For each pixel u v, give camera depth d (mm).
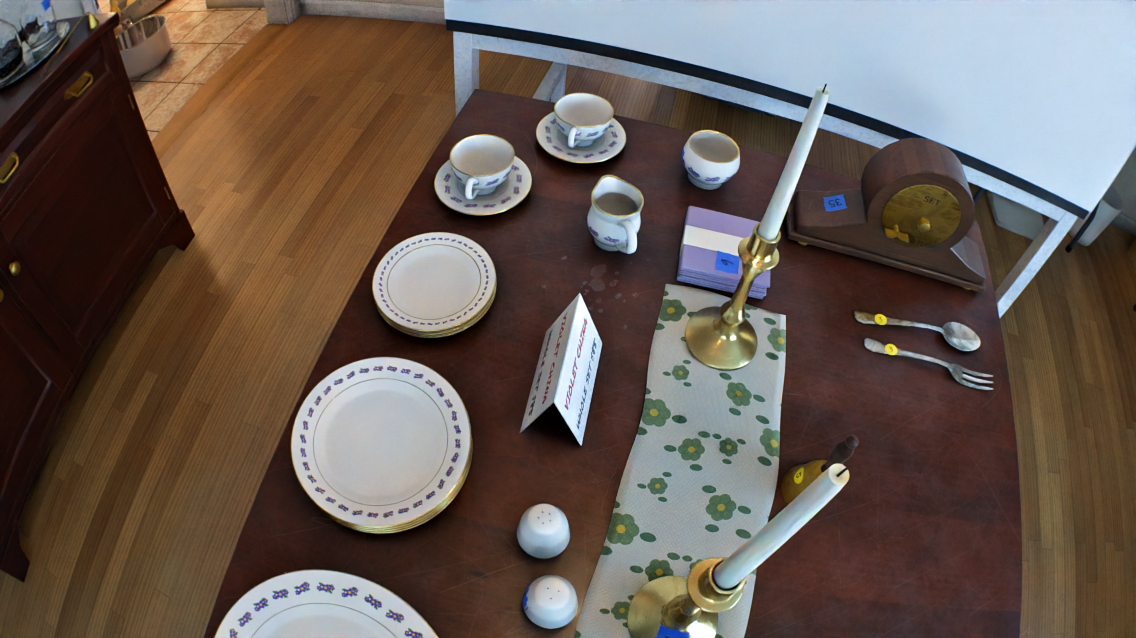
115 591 1136
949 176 773
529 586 580
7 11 966
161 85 2278
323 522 636
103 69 1159
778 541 358
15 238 1006
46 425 1204
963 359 850
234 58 2388
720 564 449
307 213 1885
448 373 761
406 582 612
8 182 936
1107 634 1264
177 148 2033
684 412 761
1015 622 617
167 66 2370
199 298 1662
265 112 2171
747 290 733
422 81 2324
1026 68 873
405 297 792
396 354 768
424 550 635
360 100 2234
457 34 1164
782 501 706
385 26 2568
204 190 1913
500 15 1096
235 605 527
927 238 867
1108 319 2018
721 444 741
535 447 719
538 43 1138
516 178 940
